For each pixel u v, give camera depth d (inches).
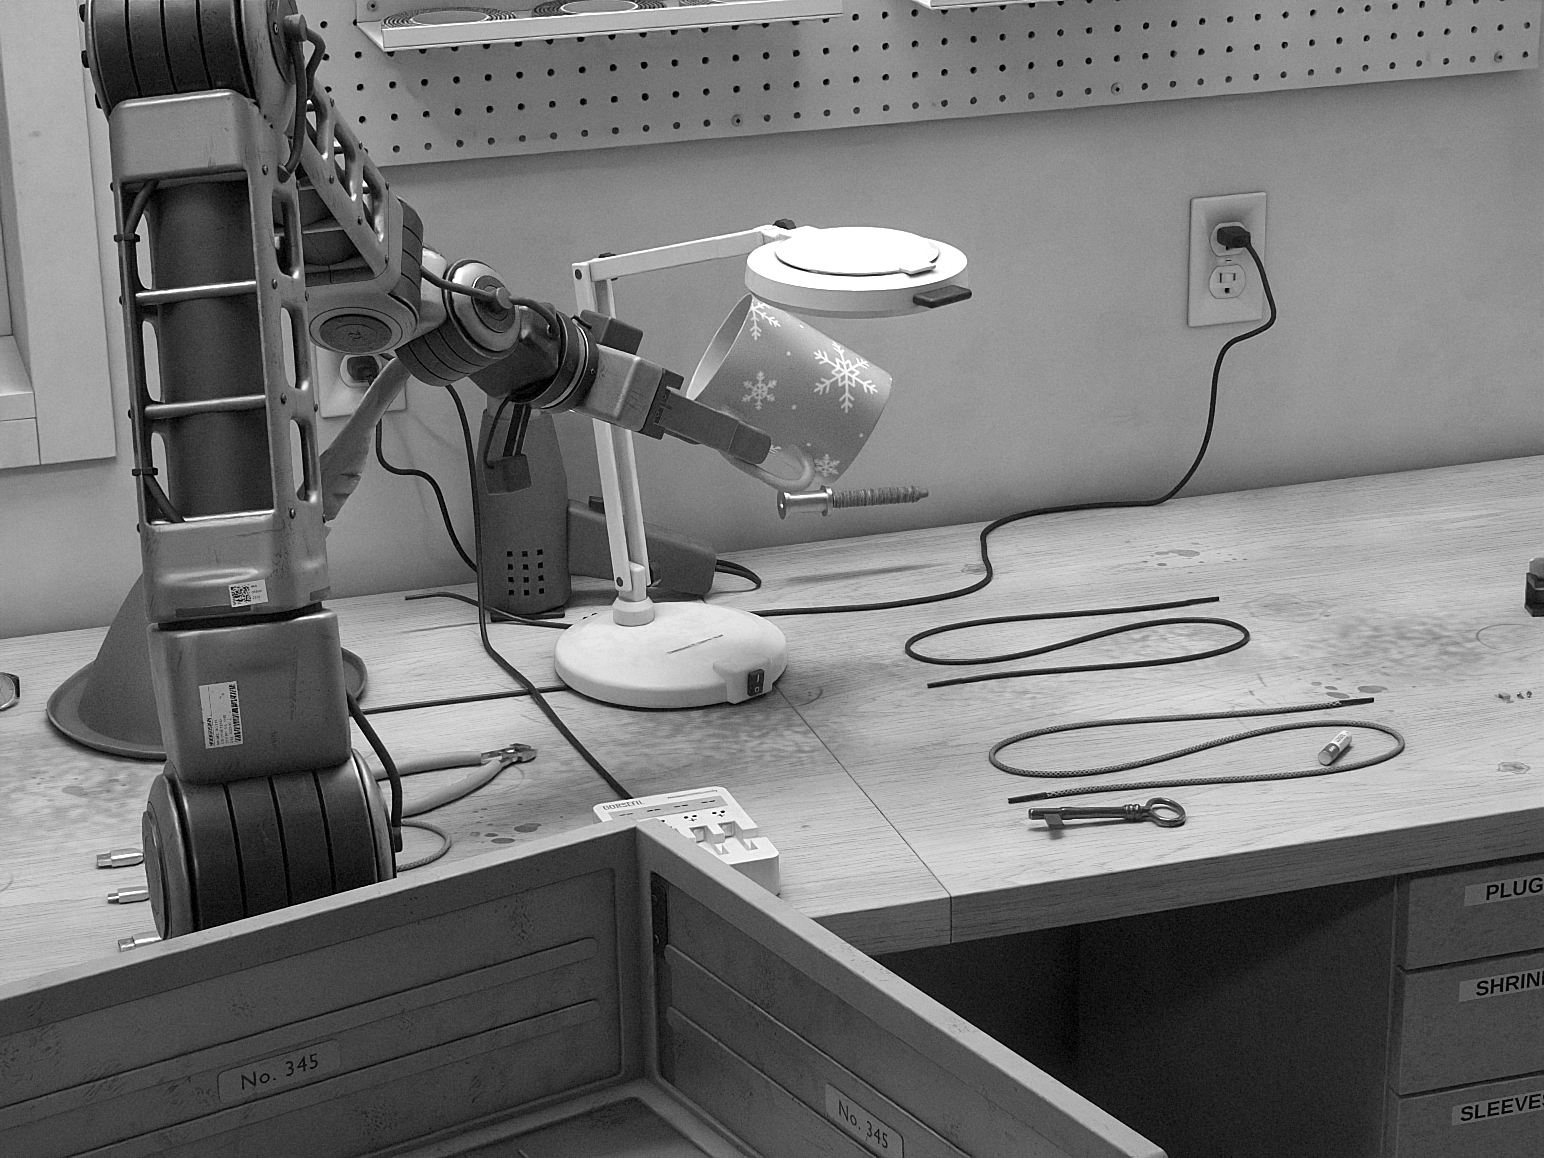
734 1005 70.06
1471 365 119.00
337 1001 69.50
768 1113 69.98
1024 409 114.38
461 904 70.35
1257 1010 103.80
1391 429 118.89
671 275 109.06
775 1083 69.35
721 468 111.79
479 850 90.26
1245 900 103.68
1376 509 115.27
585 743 97.10
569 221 107.44
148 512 72.29
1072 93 110.12
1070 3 109.08
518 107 105.73
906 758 95.62
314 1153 70.26
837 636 104.81
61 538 105.91
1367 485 117.71
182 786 71.79
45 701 100.93
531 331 88.27
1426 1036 94.57
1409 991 93.88
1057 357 114.11
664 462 111.12
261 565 71.55
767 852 86.98
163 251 72.78
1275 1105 103.32
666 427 91.80
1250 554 111.22
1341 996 97.74
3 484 104.80
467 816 92.38
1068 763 95.07
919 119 108.84
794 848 90.01
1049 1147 61.07
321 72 102.60
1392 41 112.93
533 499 105.25
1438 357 118.50
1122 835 90.40
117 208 72.42
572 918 72.16
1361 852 90.44
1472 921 93.74
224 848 71.17
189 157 72.01
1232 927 104.92
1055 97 109.99
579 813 92.43
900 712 98.87
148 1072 67.39
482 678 102.03
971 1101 63.04
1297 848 89.79
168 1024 67.45
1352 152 114.88
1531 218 117.78
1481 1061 95.43
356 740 97.62
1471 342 118.70
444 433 108.53
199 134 71.99
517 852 71.06
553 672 102.39
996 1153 62.66
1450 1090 95.51
